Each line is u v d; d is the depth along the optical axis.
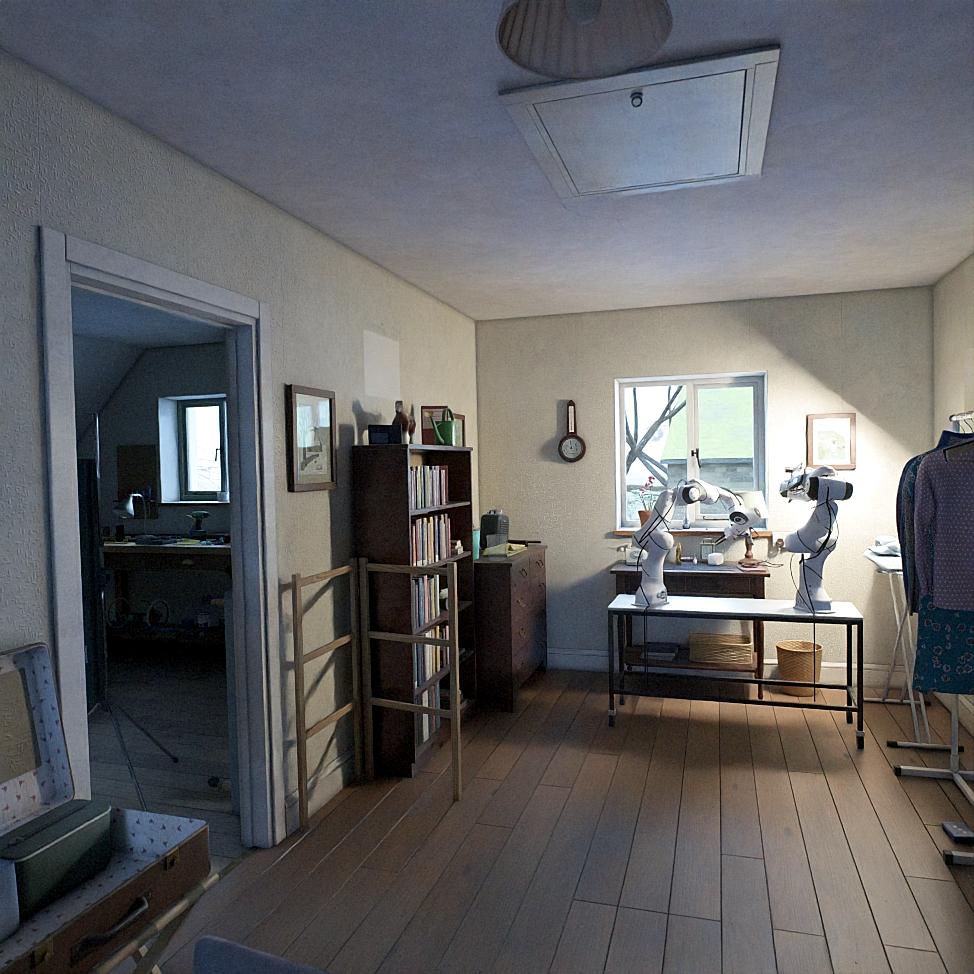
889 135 2.260
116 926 1.322
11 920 1.392
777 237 3.293
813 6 1.604
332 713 3.145
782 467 4.538
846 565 4.451
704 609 3.728
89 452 6.096
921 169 2.533
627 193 2.682
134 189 2.093
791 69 1.866
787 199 2.811
